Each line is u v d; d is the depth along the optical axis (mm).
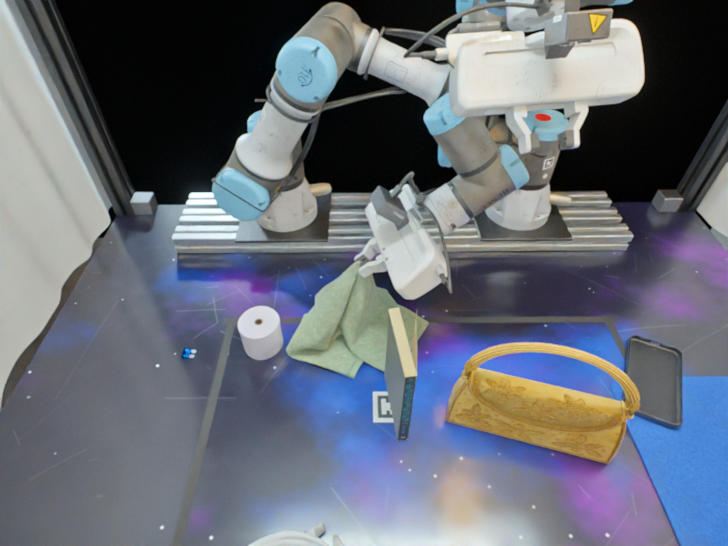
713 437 679
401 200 726
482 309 850
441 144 621
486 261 940
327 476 638
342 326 763
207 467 646
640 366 761
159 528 592
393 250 675
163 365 762
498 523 598
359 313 751
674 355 777
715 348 793
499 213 940
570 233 931
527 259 945
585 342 799
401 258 657
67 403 714
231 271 916
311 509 608
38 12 754
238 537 585
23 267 769
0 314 730
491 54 483
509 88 484
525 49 485
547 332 814
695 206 1043
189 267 924
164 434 680
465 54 478
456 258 946
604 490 628
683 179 1033
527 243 954
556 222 955
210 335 806
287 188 886
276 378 746
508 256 951
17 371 1707
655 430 685
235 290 880
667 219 1038
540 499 619
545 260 943
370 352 773
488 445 670
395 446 668
